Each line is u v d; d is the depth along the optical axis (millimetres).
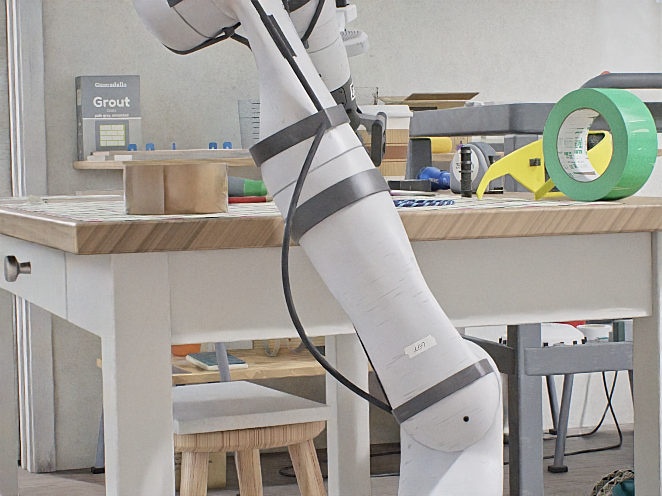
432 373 1401
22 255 2062
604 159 1846
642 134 1710
